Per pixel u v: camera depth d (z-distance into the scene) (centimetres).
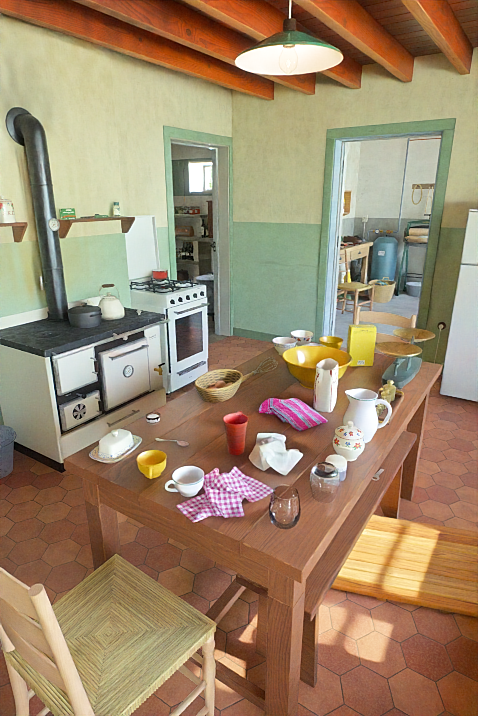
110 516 155.6
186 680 155.9
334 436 146.6
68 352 245.5
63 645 86.8
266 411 176.9
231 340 524.9
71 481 265.6
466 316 342.6
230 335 541.2
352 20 260.4
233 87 388.1
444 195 380.5
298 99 426.0
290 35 134.4
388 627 174.6
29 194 281.3
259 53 150.0
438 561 200.8
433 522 230.6
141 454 139.9
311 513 121.4
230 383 194.2
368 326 221.4
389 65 326.1
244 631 173.4
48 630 83.4
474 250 327.5
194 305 376.9
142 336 303.9
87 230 321.4
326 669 159.3
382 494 182.1
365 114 397.9
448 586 188.4
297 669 125.9
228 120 465.2
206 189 836.9
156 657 116.4
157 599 133.3
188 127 418.6
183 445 154.7
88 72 299.6
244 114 459.8
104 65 308.6
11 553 212.1
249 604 184.8
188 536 128.9
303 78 394.2
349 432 142.4
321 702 148.9
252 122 457.4
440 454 291.2
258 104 448.8
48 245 281.1
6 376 273.5
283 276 486.6
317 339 483.7
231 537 113.0
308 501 126.2
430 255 399.4
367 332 220.5
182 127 412.1
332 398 175.9
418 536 216.0
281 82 372.1
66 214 296.9
